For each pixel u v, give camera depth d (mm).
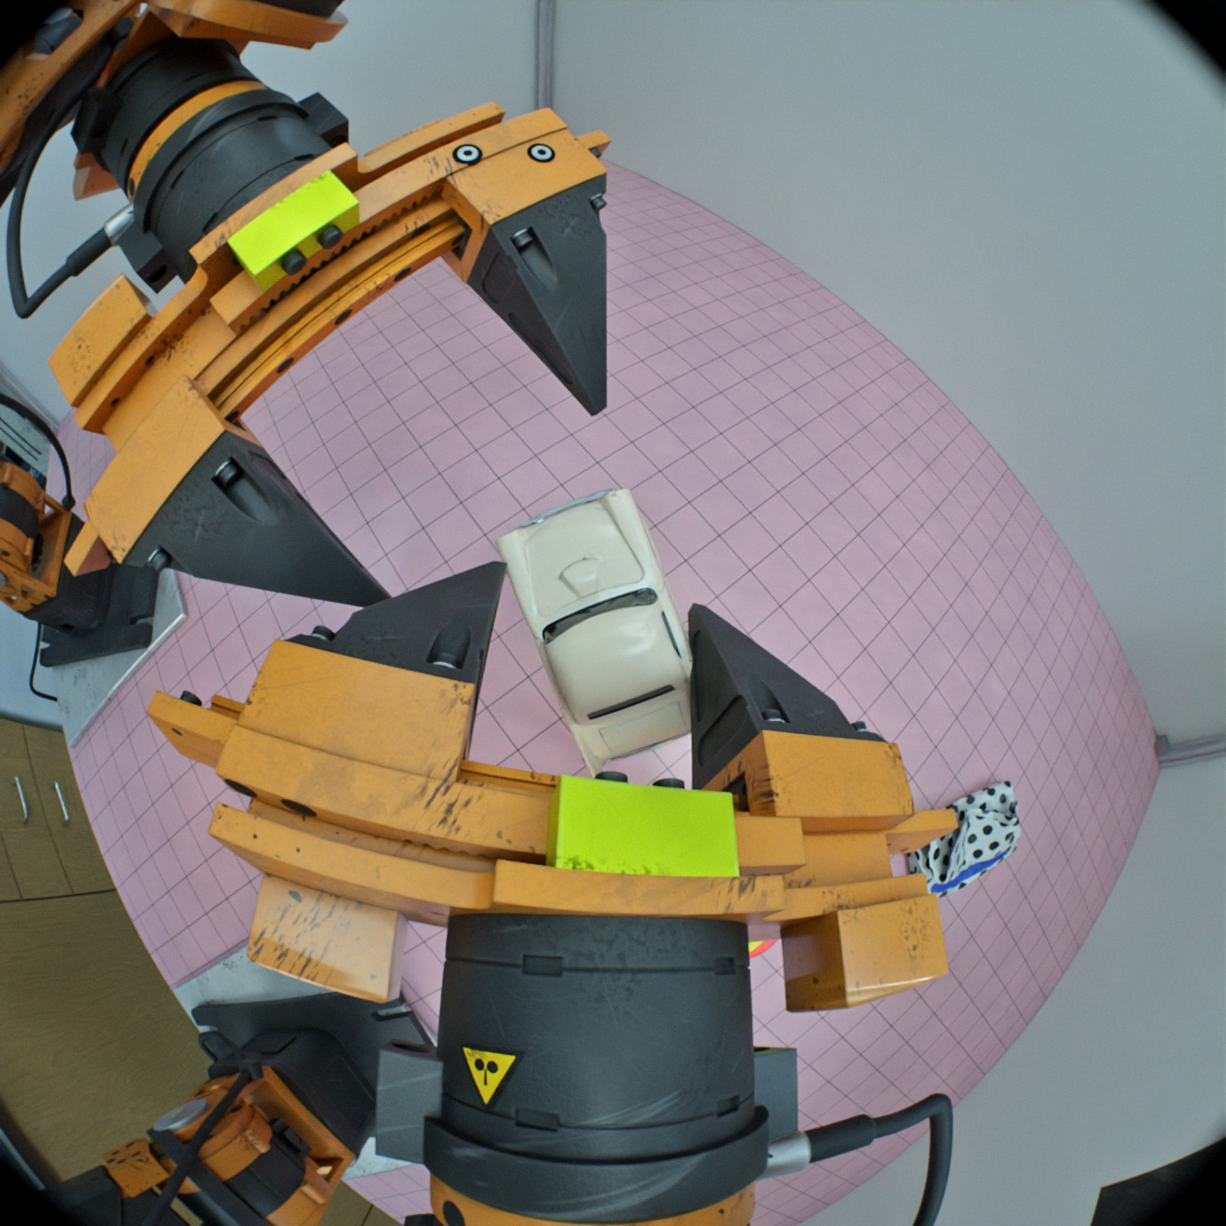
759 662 134
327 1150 114
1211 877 135
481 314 395
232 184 58
